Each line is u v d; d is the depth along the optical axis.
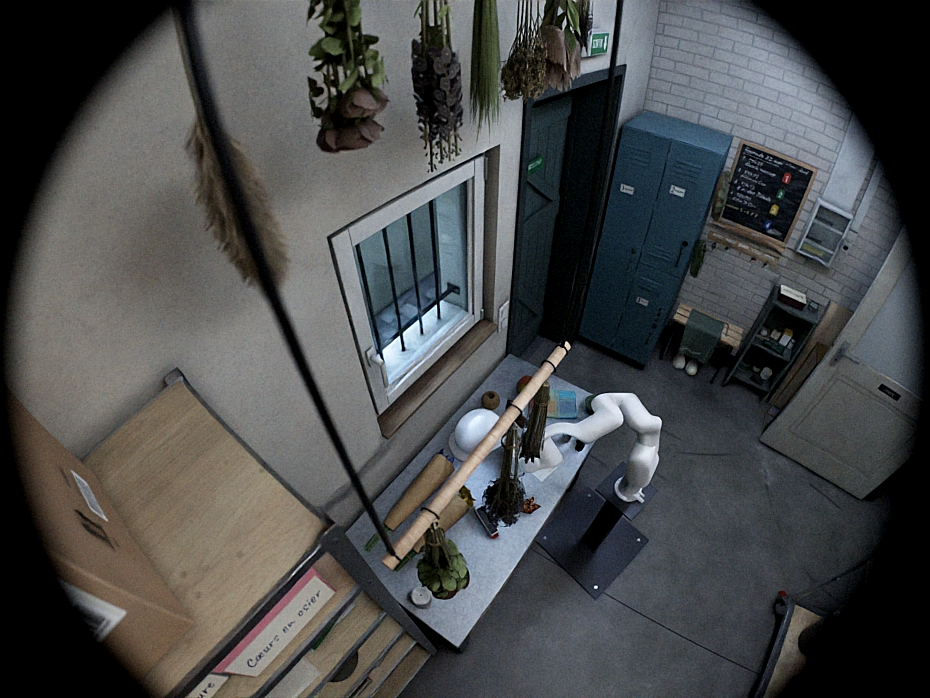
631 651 1.905
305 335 1.016
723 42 1.891
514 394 2.061
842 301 2.337
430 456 1.832
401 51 0.836
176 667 0.395
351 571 0.636
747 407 2.981
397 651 1.357
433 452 1.845
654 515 2.444
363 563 0.662
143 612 0.358
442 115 0.694
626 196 2.438
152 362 0.696
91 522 0.390
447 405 1.928
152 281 0.636
